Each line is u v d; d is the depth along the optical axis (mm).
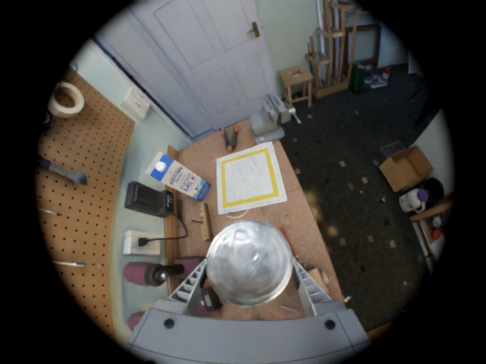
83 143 312
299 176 1442
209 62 1287
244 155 638
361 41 1307
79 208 264
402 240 895
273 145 612
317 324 62
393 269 839
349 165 1310
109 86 457
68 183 251
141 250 378
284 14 1058
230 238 142
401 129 1231
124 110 521
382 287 819
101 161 361
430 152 857
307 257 407
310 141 1557
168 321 62
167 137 782
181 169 474
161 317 65
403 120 1254
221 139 731
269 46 1345
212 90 1577
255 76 1529
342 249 1059
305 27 1186
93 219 291
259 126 589
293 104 1863
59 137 243
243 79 1536
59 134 243
